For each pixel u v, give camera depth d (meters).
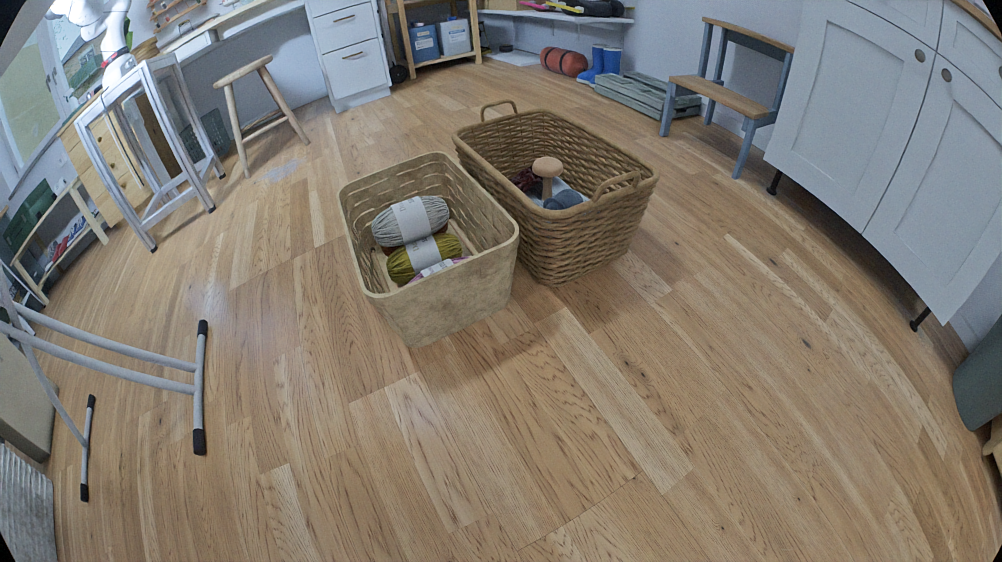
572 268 0.622
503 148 0.788
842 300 0.568
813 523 0.301
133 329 0.647
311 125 1.453
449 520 0.398
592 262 0.641
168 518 0.332
